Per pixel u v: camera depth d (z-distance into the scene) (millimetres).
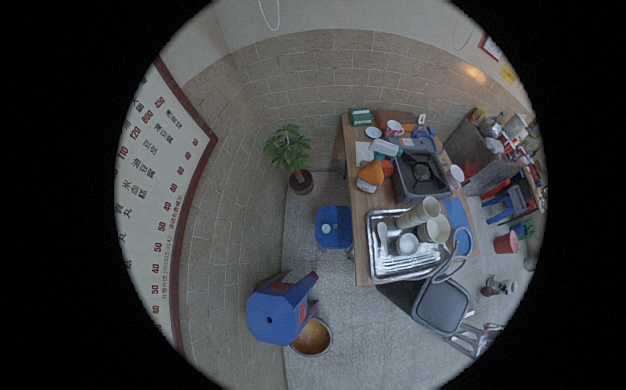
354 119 705
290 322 434
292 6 270
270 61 496
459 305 383
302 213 1309
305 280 781
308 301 963
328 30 388
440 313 388
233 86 493
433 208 336
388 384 505
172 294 171
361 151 670
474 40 232
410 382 468
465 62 372
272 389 355
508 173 686
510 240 723
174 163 253
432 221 443
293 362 683
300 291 625
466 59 353
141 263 111
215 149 450
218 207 472
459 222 483
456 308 379
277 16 300
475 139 662
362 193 573
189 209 306
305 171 1292
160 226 197
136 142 115
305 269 1086
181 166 282
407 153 531
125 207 93
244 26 300
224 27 266
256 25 314
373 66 546
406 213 415
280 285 651
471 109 639
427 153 556
